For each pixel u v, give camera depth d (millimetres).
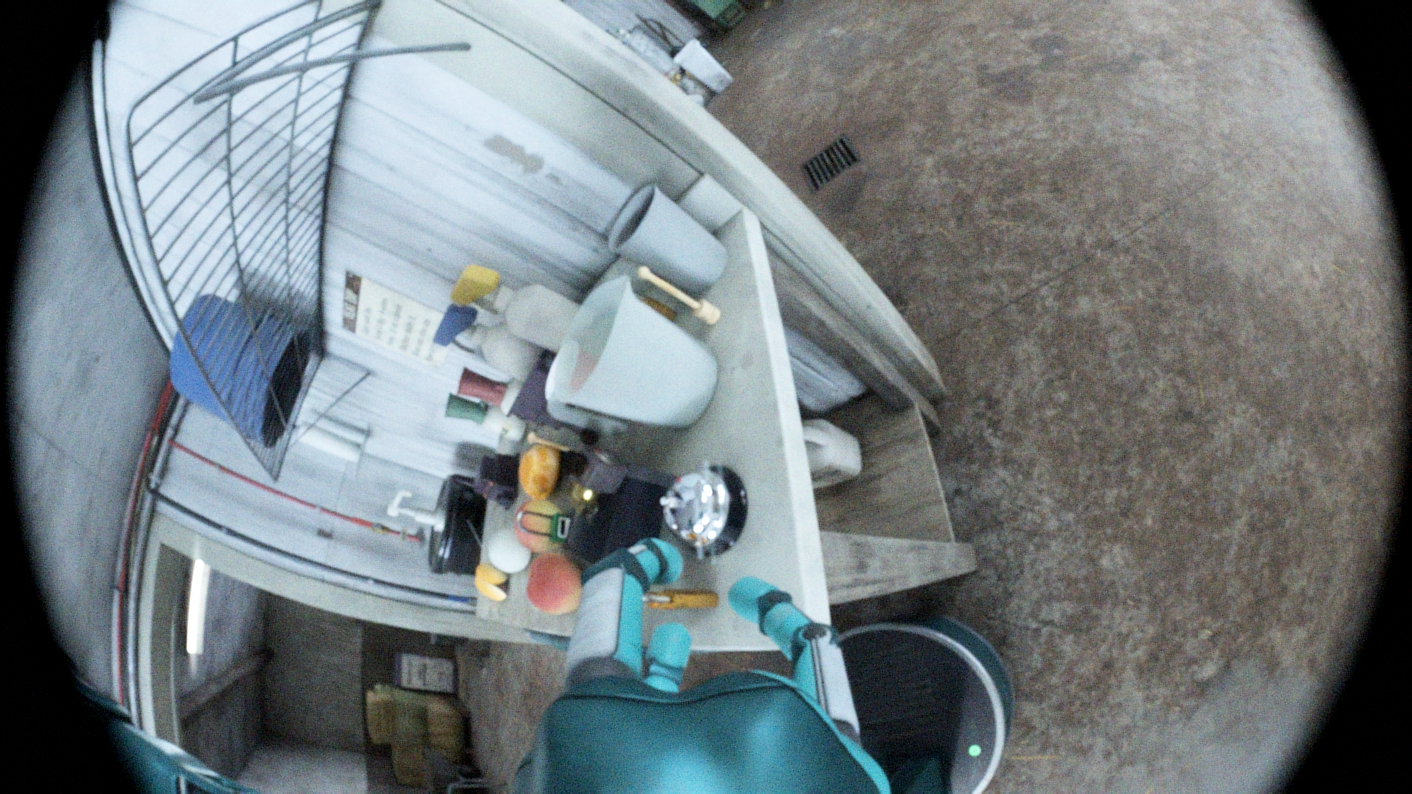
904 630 690
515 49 315
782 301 567
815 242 592
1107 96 762
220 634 1054
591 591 114
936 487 762
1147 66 607
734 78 3221
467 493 1016
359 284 558
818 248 599
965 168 1201
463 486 1024
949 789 438
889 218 1410
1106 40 740
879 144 1572
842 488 931
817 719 64
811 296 612
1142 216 670
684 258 458
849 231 1545
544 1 323
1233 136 365
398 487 1270
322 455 1069
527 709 2057
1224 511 367
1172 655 345
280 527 838
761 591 174
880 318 748
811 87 2173
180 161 209
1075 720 452
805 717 63
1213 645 267
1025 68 1052
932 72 1446
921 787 415
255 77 109
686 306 524
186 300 437
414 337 700
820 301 635
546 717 63
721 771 52
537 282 625
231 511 696
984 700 502
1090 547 618
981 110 1194
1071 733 440
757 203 527
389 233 490
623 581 119
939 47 1451
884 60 1736
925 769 454
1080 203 839
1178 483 489
